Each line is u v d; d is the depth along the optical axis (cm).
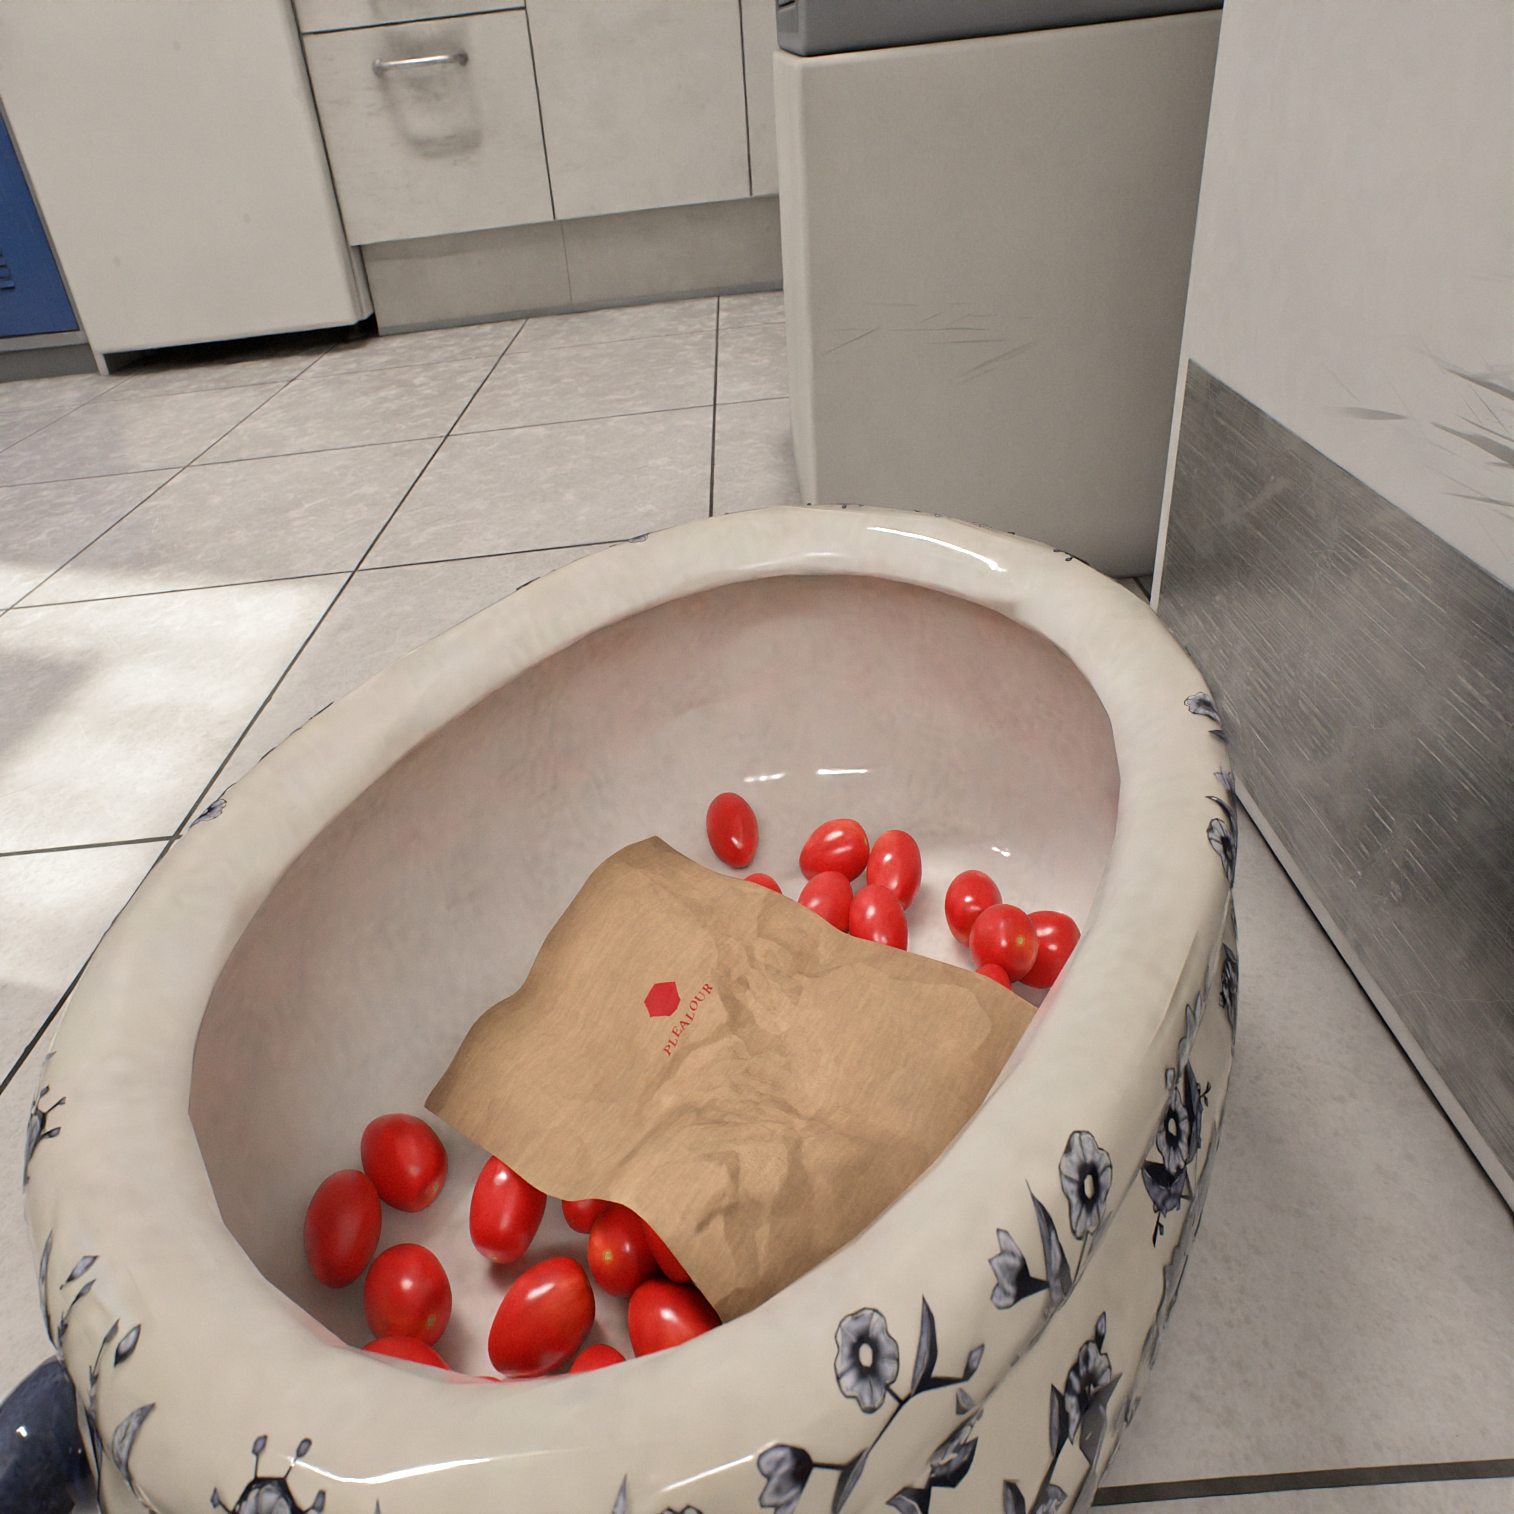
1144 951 26.7
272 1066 41.7
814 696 60.0
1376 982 48.0
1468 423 39.6
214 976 32.0
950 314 77.0
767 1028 43.1
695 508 109.5
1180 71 69.9
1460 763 41.1
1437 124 40.4
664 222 189.7
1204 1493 34.3
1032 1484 22.8
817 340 77.6
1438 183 40.5
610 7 168.4
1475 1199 41.5
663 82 173.6
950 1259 20.6
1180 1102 28.7
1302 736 53.4
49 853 70.3
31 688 90.8
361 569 105.2
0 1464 25.8
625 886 49.1
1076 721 50.3
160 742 81.0
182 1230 23.7
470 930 51.2
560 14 168.7
